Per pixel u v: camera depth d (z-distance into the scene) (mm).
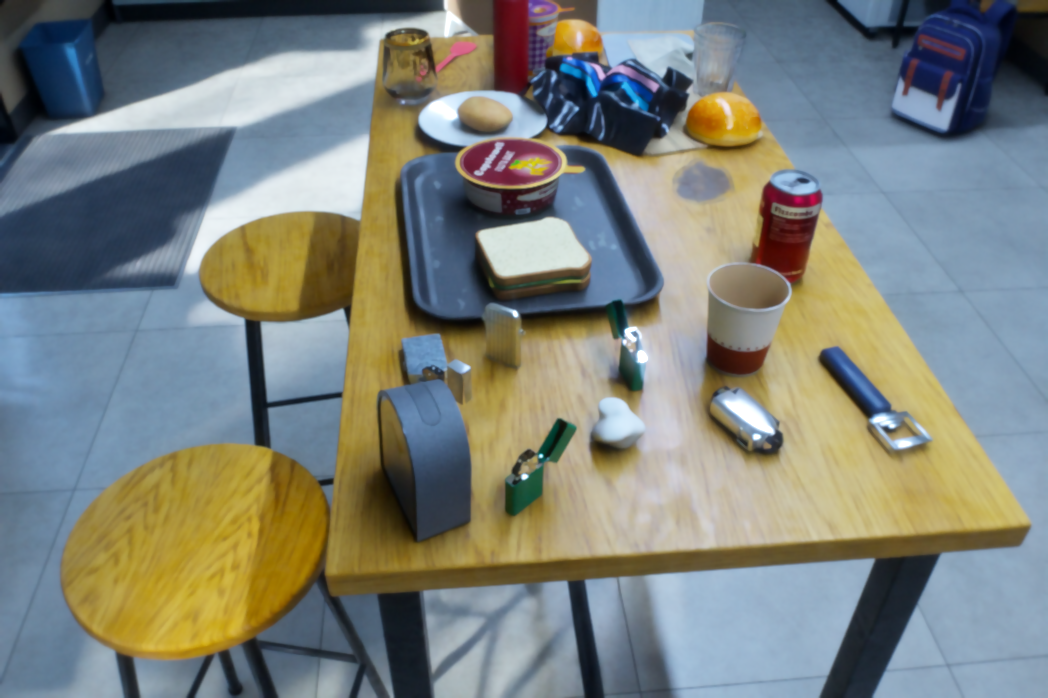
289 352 2448
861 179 3221
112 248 2843
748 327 864
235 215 3008
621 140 1299
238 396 2309
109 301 2628
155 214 3005
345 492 791
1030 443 2186
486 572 739
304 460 2135
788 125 3562
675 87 1390
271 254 1623
